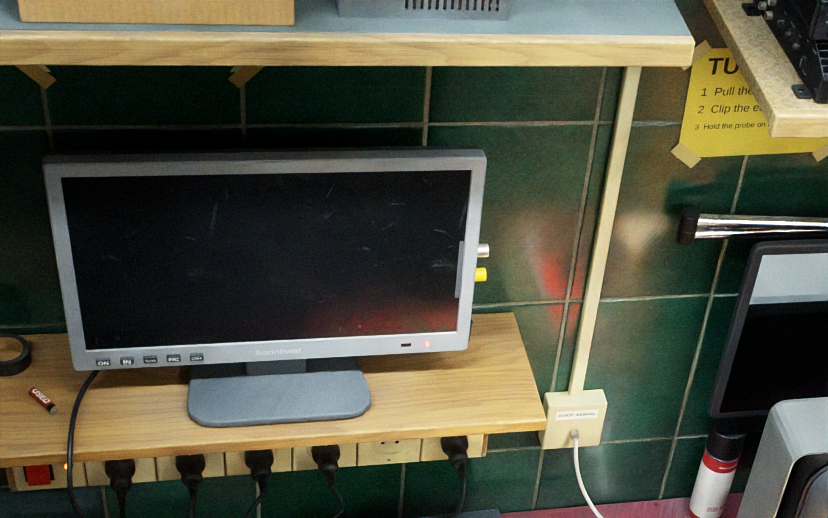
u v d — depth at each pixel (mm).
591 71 1682
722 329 2044
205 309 1639
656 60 1374
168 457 1910
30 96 1533
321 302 1674
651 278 1940
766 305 1912
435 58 1314
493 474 2146
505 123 1707
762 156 1836
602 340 2002
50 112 1551
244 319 1664
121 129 1588
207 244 1576
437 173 1583
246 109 1607
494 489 2171
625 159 1786
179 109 1587
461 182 1600
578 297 1932
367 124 1661
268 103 1608
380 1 1299
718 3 1589
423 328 1741
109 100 1558
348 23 1297
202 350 1679
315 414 1725
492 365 1847
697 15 1663
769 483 1931
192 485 1881
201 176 1513
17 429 1652
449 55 1315
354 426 1738
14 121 1549
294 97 1611
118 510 2008
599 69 1683
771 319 1933
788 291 1903
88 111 1561
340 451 1981
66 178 1475
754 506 1989
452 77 1642
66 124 1566
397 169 1564
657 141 1779
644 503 2271
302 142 1655
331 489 1920
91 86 1541
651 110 1743
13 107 1537
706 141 1795
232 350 1690
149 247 1560
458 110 1676
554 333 1970
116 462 1870
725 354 1962
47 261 1686
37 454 1633
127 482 1864
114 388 1717
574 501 2237
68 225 1516
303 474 2047
